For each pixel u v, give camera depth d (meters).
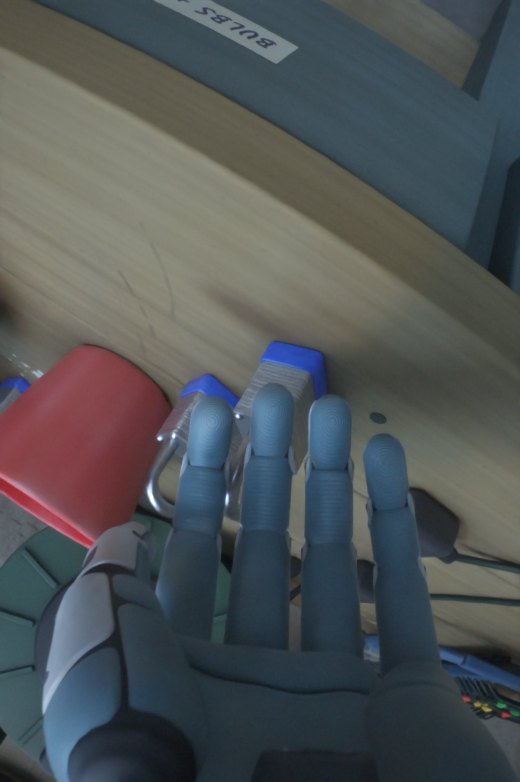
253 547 0.145
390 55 0.238
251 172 0.150
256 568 0.138
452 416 0.191
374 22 0.597
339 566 0.137
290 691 0.093
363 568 0.370
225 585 0.451
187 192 0.160
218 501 0.153
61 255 0.225
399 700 0.079
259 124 0.161
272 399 0.154
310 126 0.183
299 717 0.082
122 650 0.070
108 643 0.072
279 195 0.150
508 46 0.394
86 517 0.235
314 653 0.104
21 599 0.392
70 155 0.168
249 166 0.151
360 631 0.122
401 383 0.190
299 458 0.206
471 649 0.484
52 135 0.163
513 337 0.163
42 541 0.418
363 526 0.323
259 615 0.124
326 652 0.105
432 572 0.339
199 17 0.193
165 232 0.181
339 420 0.147
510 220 0.226
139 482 0.275
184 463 0.157
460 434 0.198
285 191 0.152
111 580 0.094
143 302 0.226
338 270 0.159
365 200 0.163
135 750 0.053
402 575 0.126
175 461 0.388
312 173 0.160
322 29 0.225
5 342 0.359
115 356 0.278
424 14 0.559
